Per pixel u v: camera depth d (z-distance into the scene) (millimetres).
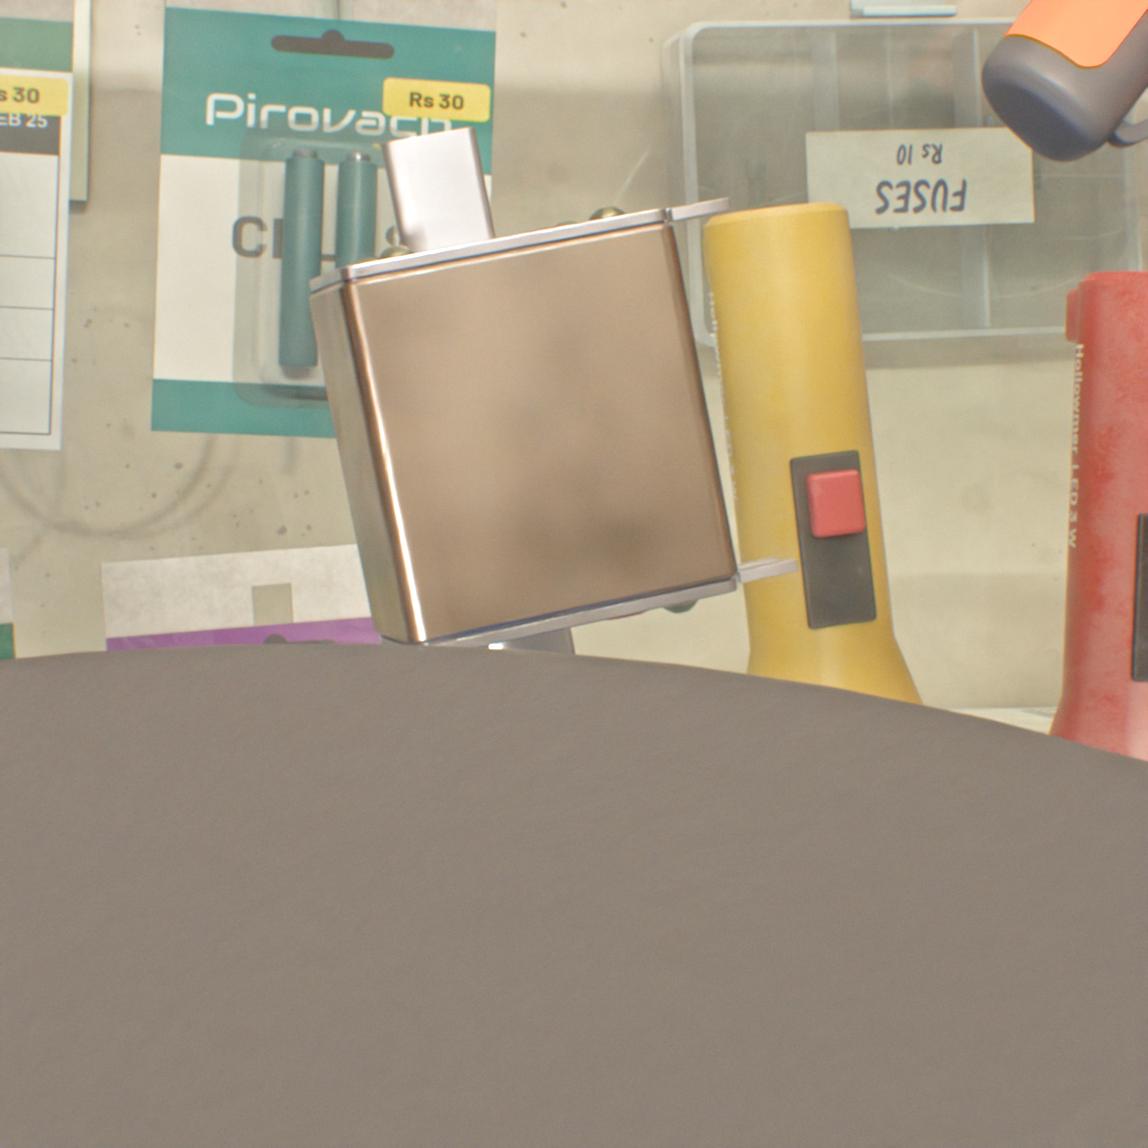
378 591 380
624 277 370
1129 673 659
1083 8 387
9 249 632
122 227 877
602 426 370
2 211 632
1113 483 660
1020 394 949
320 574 651
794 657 642
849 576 639
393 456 363
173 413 642
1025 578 951
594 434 369
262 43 644
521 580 368
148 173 879
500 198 905
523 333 367
